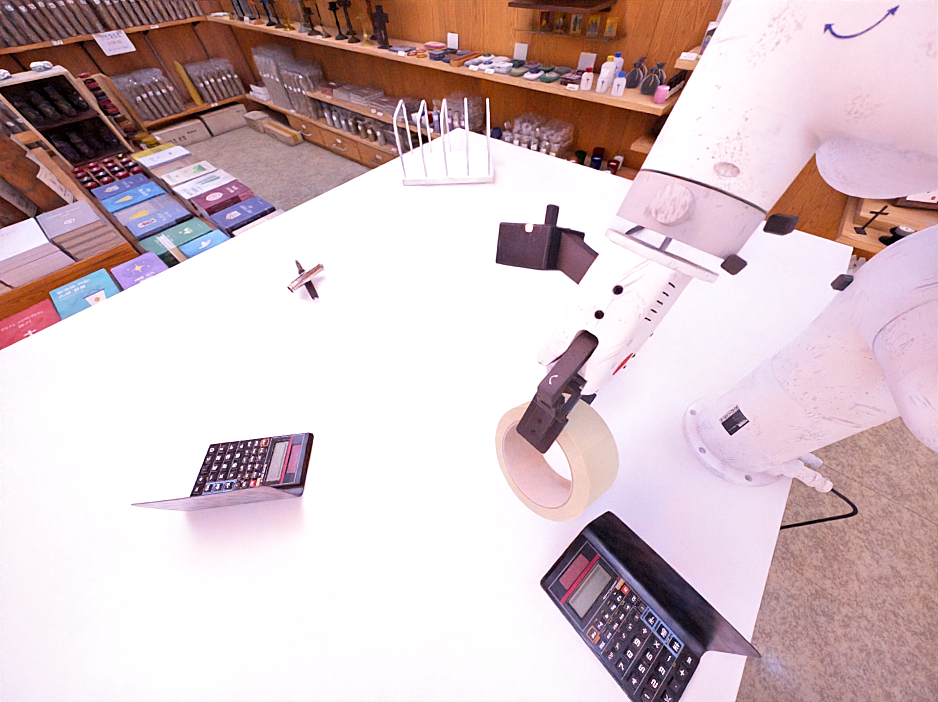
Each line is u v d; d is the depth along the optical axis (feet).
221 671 1.048
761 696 2.875
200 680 1.037
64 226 3.179
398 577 1.181
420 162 3.051
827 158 0.632
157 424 1.579
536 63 5.289
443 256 2.288
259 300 2.079
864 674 2.937
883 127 0.433
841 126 0.465
